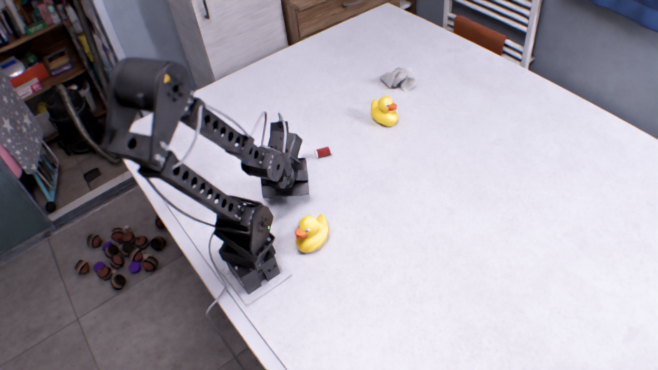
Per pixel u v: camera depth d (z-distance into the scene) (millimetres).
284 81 1534
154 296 2015
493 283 975
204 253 1080
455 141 1282
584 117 1318
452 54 1581
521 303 937
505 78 1469
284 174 1009
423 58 1573
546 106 1361
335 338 917
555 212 1090
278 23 2082
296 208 1157
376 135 1320
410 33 1693
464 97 1413
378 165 1239
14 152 2084
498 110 1361
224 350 1825
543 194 1131
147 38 2075
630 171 1161
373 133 1327
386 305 960
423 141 1290
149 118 1455
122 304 1993
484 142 1272
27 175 2560
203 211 1170
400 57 1586
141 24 2019
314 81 1522
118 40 1988
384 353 889
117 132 602
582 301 926
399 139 1302
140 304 1990
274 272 1004
